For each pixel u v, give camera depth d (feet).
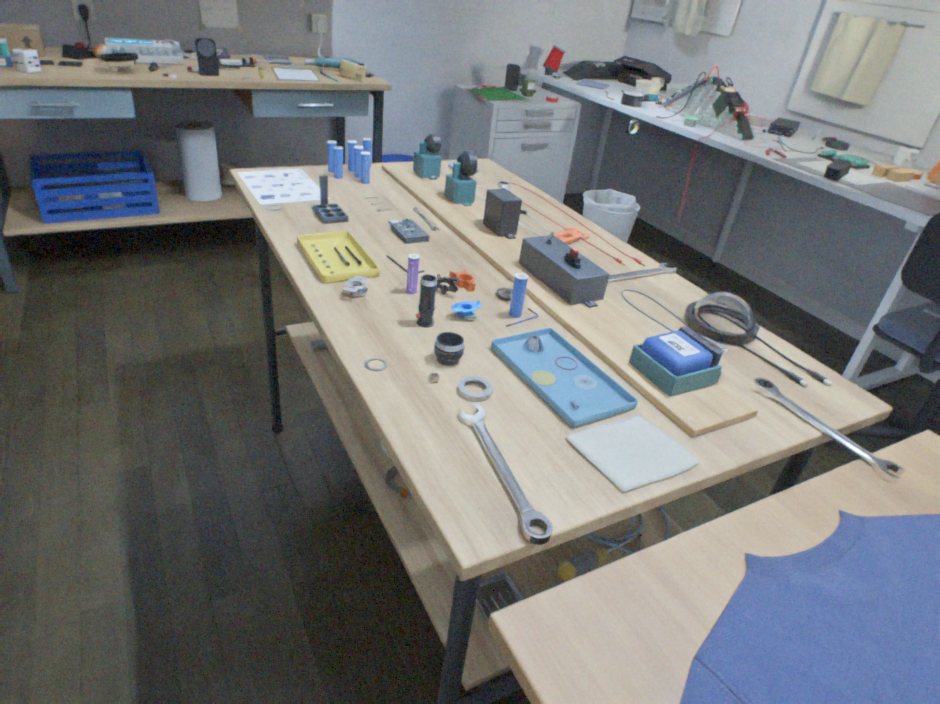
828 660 1.739
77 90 6.712
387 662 4.163
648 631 1.772
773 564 2.007
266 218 3.984
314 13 9.100
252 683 3.953
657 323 3.350
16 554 4.546
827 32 8.453
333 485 5.449
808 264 9.356
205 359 6.806
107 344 6.845
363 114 8.298
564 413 2.527
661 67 11.174
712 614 1.843
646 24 11.306
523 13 10.587
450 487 2.164
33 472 5.211
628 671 1.664
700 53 10.392
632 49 11.710
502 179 5.219
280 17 8.924
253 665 4.050
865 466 2.508
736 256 10.466
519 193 4.955
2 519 4.787
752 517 2.198
